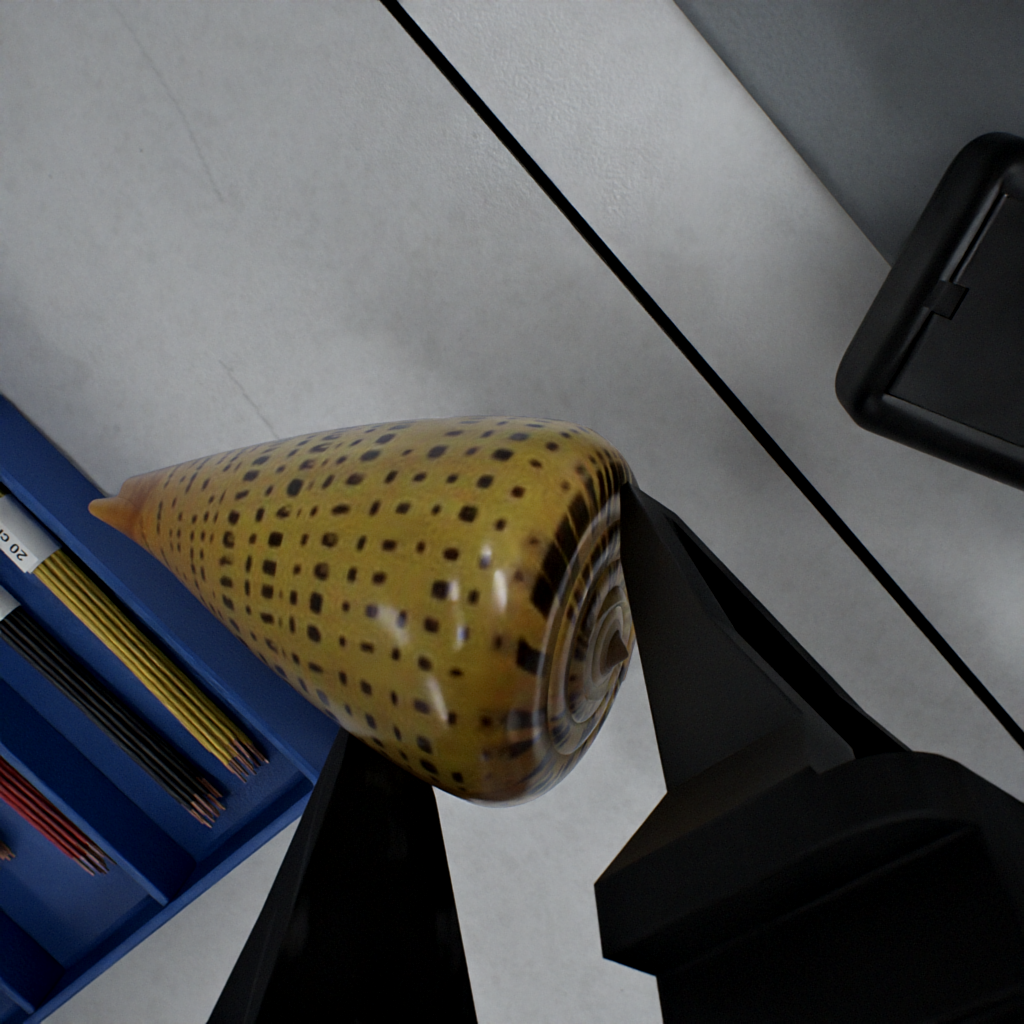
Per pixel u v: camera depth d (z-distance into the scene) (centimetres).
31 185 31.4
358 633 14.8
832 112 26.4
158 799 37.6
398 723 14.8
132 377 32.9
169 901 36.5
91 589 34.6
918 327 23.3
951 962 7.3
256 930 16.1
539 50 27.5
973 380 23.8
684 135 27.5
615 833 34.9
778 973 8.2
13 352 33.4
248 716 33.0
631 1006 37.1
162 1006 41.6
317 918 15.8
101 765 37.6
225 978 40.4
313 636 15.4
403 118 28.7
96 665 36.2
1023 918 7.2
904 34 25.6
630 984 36.8
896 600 30.5
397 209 29.5
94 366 33.0
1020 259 22.7
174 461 33.5
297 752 33.2
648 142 27.7
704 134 27.4
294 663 15.9
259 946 15.7
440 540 14.4
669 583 13.3
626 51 27.1
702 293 28.7
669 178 27.9
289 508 16.0
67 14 29.6
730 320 28.8
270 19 28.5
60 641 36.2
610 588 15.9
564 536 14.6
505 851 36.0
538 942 36.9
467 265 29.7
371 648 14.7
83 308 32.4
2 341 33.3
